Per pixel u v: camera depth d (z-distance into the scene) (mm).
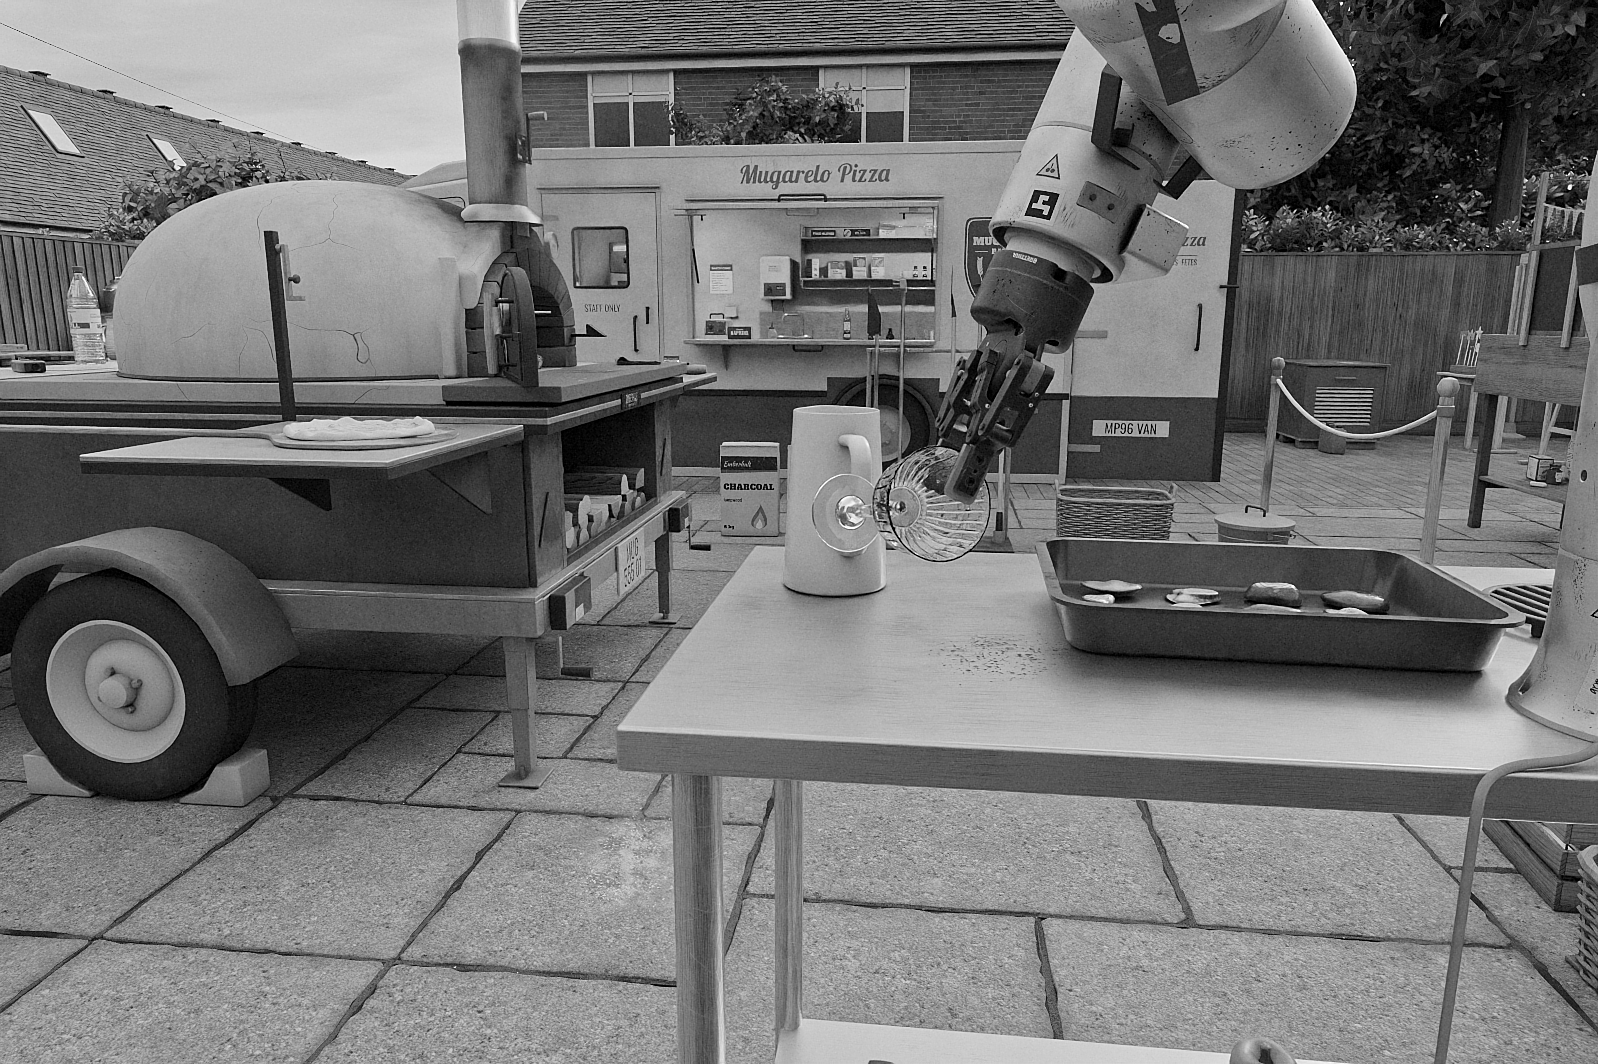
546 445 2607
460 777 2661
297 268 2619
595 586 2931
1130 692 806
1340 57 616
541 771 2671
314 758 2773
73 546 2351
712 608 1034
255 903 2091
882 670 855
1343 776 680
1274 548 1092
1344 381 9176
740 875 2201
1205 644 871
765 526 5553
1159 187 694
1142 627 874
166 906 2079
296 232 2659
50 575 2589
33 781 2549
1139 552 1113
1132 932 1999
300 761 2754
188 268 2630
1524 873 2194
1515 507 6491
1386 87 11673
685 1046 810
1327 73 604
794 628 969
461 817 2451
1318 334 10349
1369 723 746
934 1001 1797
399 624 2537
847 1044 1362
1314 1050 1678
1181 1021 1746
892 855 2283
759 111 13304
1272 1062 1224
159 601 2394
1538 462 5548
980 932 1998
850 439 1014
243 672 2373
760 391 7443
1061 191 675
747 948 1946
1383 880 2187
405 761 2757
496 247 2919
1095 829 2401
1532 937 1987
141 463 1838
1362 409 9581
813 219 9292
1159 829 2401
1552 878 2080
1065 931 2001
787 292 9232
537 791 2585
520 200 3043
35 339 8383
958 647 914
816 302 9437
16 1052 1667
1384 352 10316
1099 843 2337
